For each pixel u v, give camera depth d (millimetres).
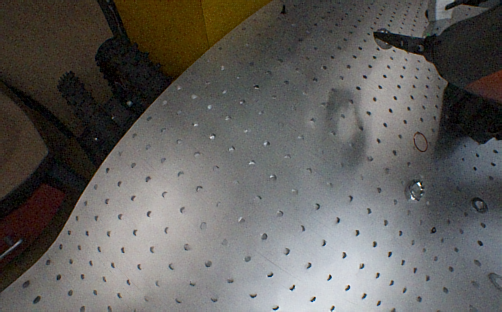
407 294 373
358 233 442
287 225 448
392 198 461
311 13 682
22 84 739
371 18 697
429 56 313
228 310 385
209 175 486
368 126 526
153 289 396
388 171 490
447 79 284
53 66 806
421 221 441
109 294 379
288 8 689
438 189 462
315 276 409
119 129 728
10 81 710
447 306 359
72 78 679
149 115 539
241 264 421
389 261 409
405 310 359
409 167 487
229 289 402
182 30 803
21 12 651
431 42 297
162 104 556
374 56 616
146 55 788
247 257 437
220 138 515
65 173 536
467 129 450
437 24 286
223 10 729
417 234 426
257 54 604
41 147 412
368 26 673
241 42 622
